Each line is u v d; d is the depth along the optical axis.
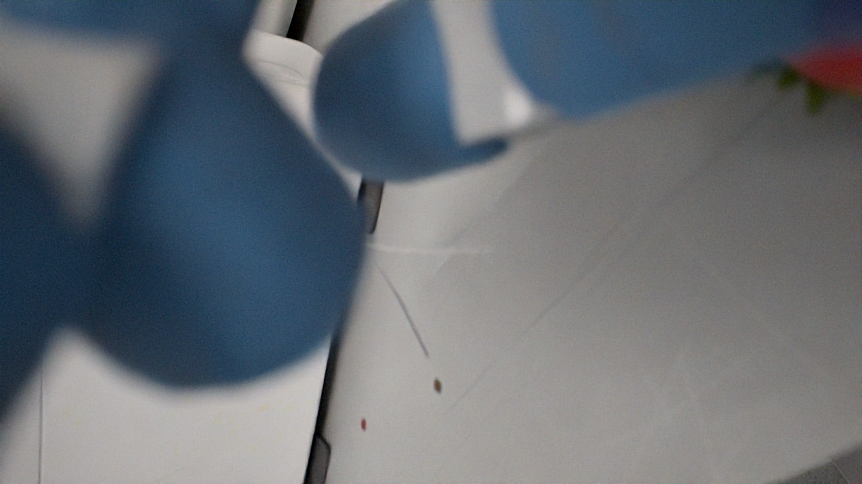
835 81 0.058
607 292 0.100
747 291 0.079
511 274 0.122
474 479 0.131
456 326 0.140
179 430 0.160
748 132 0.080
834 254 0.070
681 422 0.087
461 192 0.140
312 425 0.198
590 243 0.104
